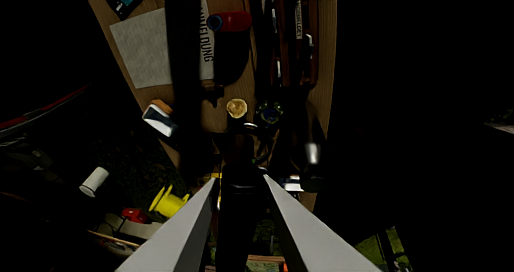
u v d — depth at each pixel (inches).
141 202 113.55
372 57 39.55
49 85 57.02
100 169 90.55
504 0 29.08
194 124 23.50
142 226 132.37
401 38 35.04
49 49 46.94
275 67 15.79
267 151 24.98
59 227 100.87
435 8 29.81
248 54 16.78
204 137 24.82
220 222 4.37
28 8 39.70
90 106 61.65
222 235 4.37
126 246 98.61
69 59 49.56
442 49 34.17
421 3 29.67
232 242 4.32
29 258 96.73
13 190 91.69
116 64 48.88
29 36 44.44
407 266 150.20
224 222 4.18
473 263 37.35
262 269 76.93
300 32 13.51
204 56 17.37
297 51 14.58
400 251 128.45
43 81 56.05
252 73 18.01
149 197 104.80
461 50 34.01
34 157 87.03
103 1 14.20
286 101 19.59
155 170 83.06
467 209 37.90
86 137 75.30
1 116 75.18
